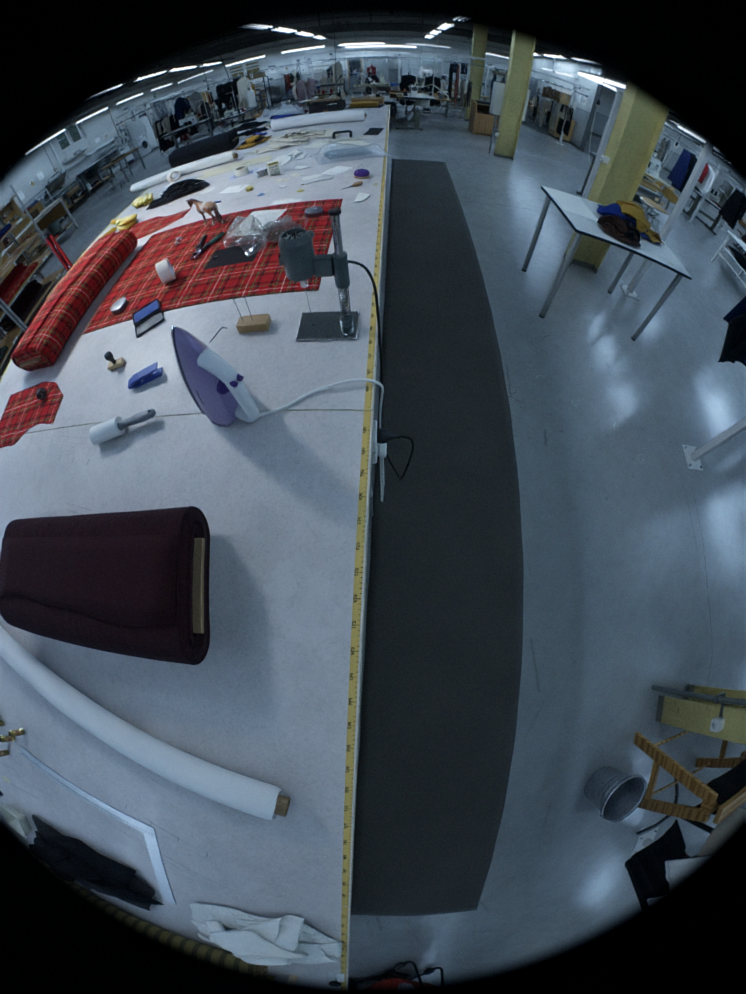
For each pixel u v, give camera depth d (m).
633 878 0.578
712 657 1.266
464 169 2.957
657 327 2.039
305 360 0.798
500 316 1.992
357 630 0.611
